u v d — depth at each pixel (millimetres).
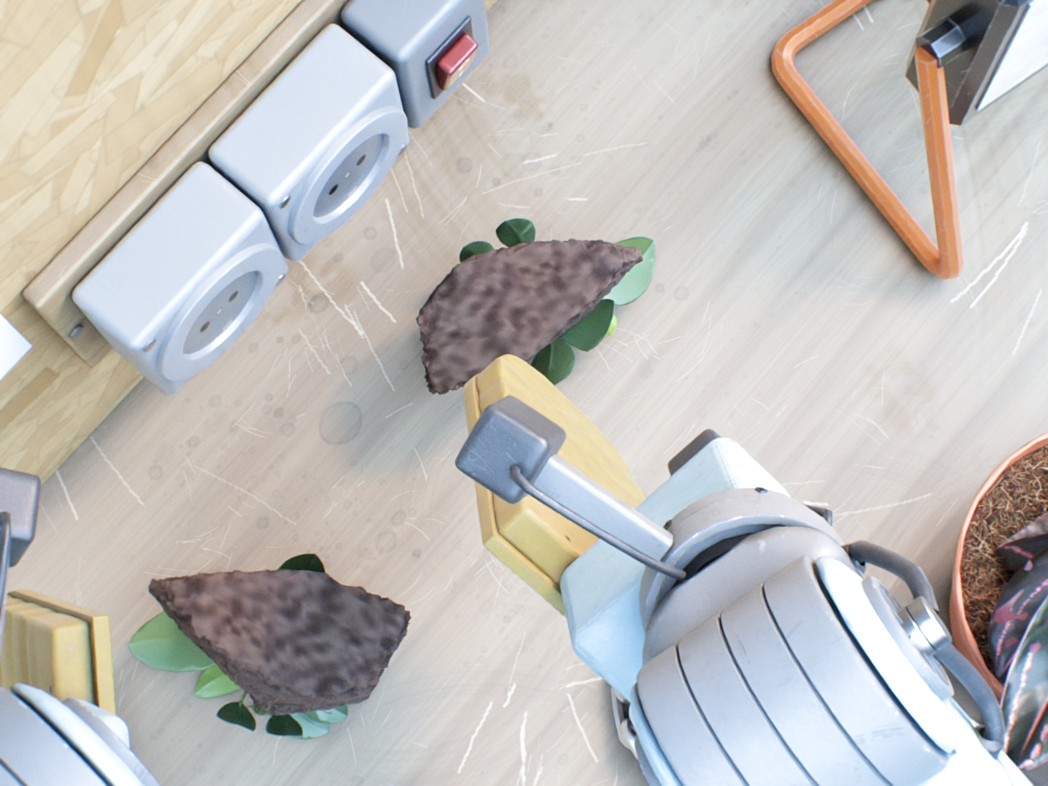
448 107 1038
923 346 998
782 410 991
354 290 1014
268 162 838
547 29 1048
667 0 1050
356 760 953
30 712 510
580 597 652
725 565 585
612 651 635
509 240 968
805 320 1003
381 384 1001
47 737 504
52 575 981
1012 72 890
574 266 908
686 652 545
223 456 994
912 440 986
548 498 576
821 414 990
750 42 1043
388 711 959
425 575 975
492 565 976
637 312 1007
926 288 1005
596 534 580
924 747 520
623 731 935
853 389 993
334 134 842
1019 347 996
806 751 518
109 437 998
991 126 1027
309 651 882
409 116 911
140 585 978
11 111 712
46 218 793
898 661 521
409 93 885
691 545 593
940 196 929
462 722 957
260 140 841
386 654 895
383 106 861
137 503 989
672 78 1039
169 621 948
